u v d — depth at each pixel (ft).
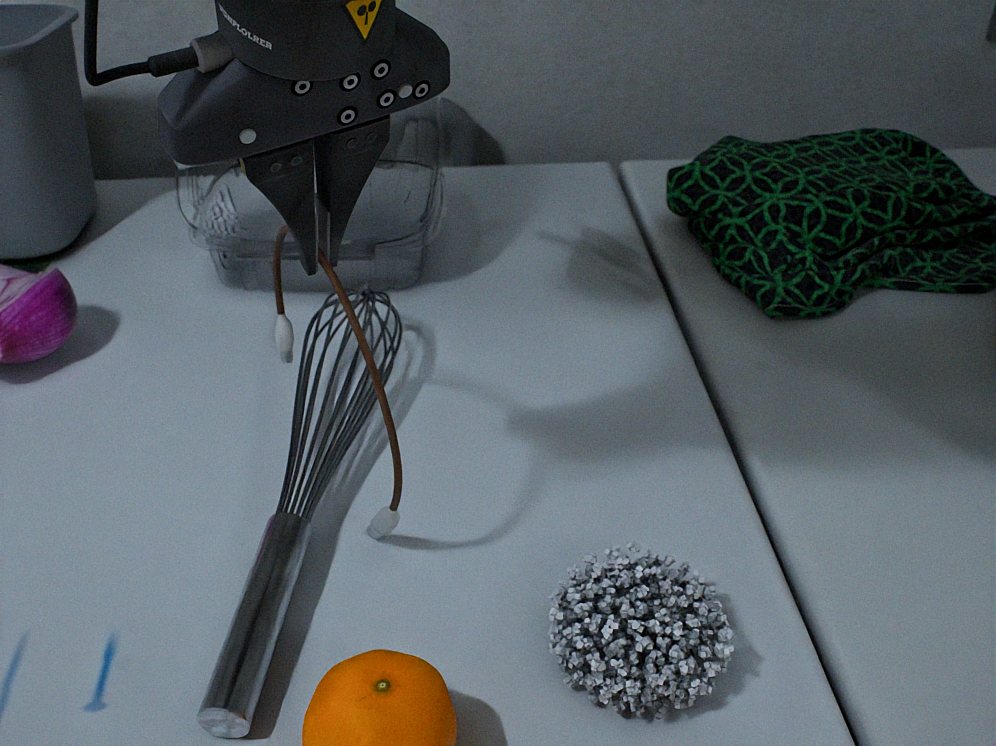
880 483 1.743
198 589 1.549
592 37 2.936
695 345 2.116
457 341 2.096
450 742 1.225
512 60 2.957
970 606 1.521
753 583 1.558
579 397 1.941
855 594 1.540
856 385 1.972
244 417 1.891
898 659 1.442
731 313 2.182
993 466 1.778
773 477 1.755
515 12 2.873
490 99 3.024
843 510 1.689
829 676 1.467
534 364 2.029
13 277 2.026
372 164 1.283
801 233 2.260
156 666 1.433
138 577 1.569
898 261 2.298
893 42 3.023
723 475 1.760
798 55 3.022
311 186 1.255
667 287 2.326
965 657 1.445
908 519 1.672
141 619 1.502
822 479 1.751
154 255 2.389
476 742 1.334
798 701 1.385
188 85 1.077
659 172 2.759
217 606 1.522
